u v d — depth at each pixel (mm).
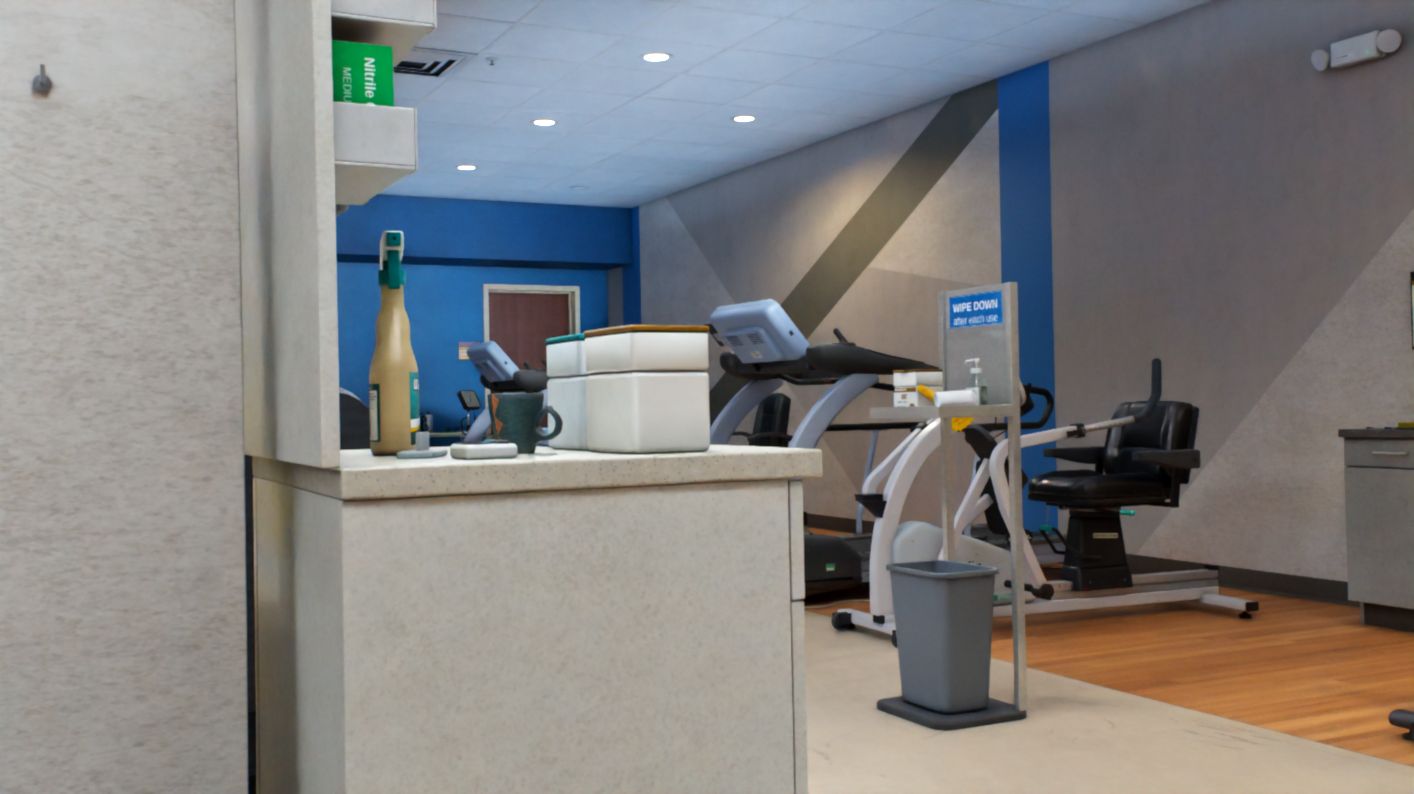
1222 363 6588
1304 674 4530
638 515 1422
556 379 1699
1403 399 5738
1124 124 7153
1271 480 6342
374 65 1374
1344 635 5243
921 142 8776
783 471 1499
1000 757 3535
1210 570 5929
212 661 1455
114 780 1410
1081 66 7440
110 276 1416
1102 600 5671
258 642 1784
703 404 1501
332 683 1340
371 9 1364
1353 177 5937
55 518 1389
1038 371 7782
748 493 1483
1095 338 7364
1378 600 5352
